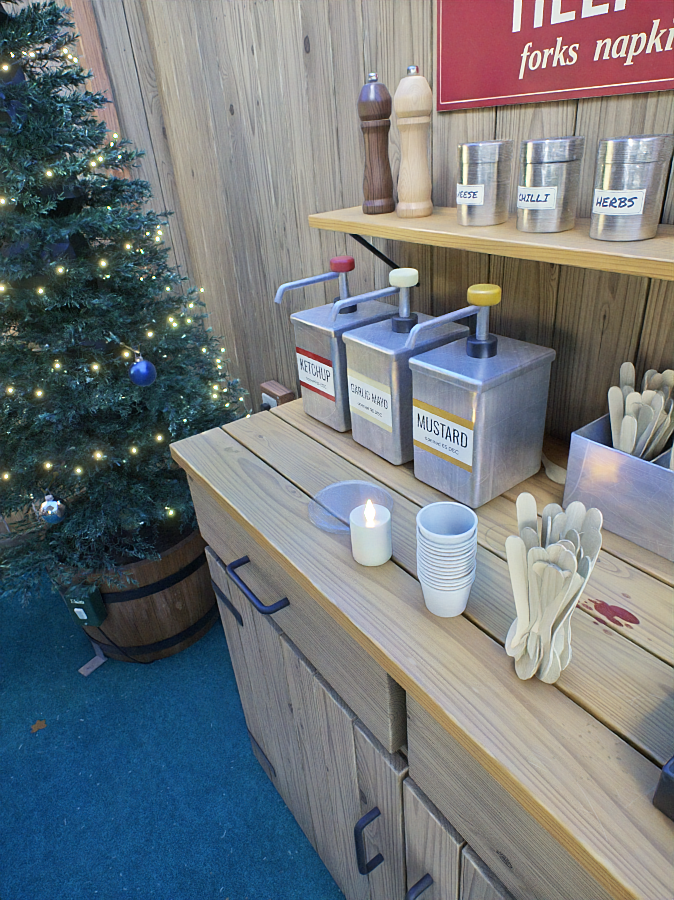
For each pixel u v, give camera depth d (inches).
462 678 22.46
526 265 35.17
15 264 47.59
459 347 31.99
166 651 70.81
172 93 73.03
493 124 33.75
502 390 29.05
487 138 34.37
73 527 54.71
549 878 19.78
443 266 40.76
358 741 30.82
